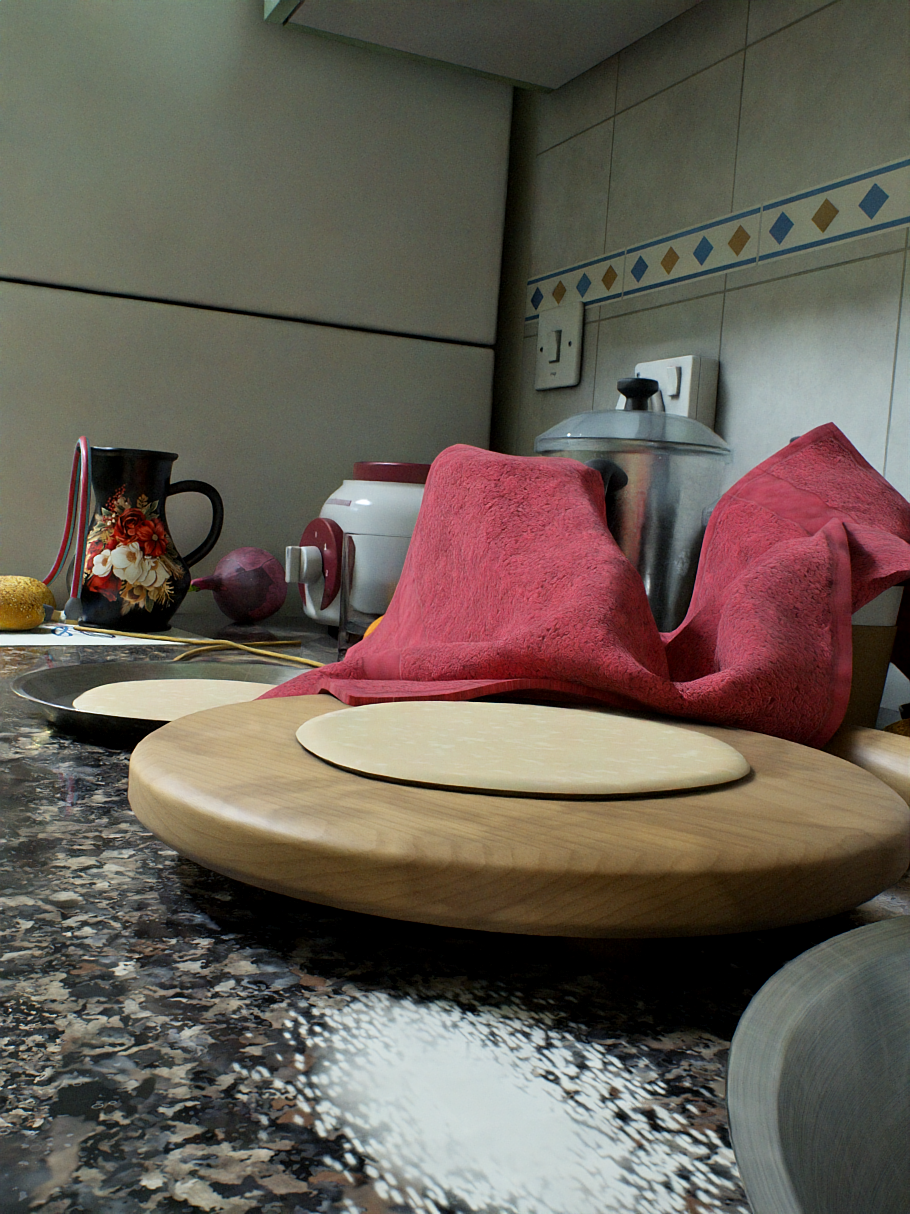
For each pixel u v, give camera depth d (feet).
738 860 0.930
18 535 3.735
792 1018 0.582
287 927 1.032
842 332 2.880
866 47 2.838
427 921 0.909
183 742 1.215
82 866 1.165
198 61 3.833
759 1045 0.542
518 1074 0.783
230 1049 0.795
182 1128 0.692
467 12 3.596
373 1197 0.635
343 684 1.565
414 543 2.211
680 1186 0.662
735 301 3.252
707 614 1.947
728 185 3.295
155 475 3.186
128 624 3.168
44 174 3.668
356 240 4.117
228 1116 0.709
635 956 1.001
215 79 3.861
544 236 4.235
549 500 1.925
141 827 1.315
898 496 2.311
